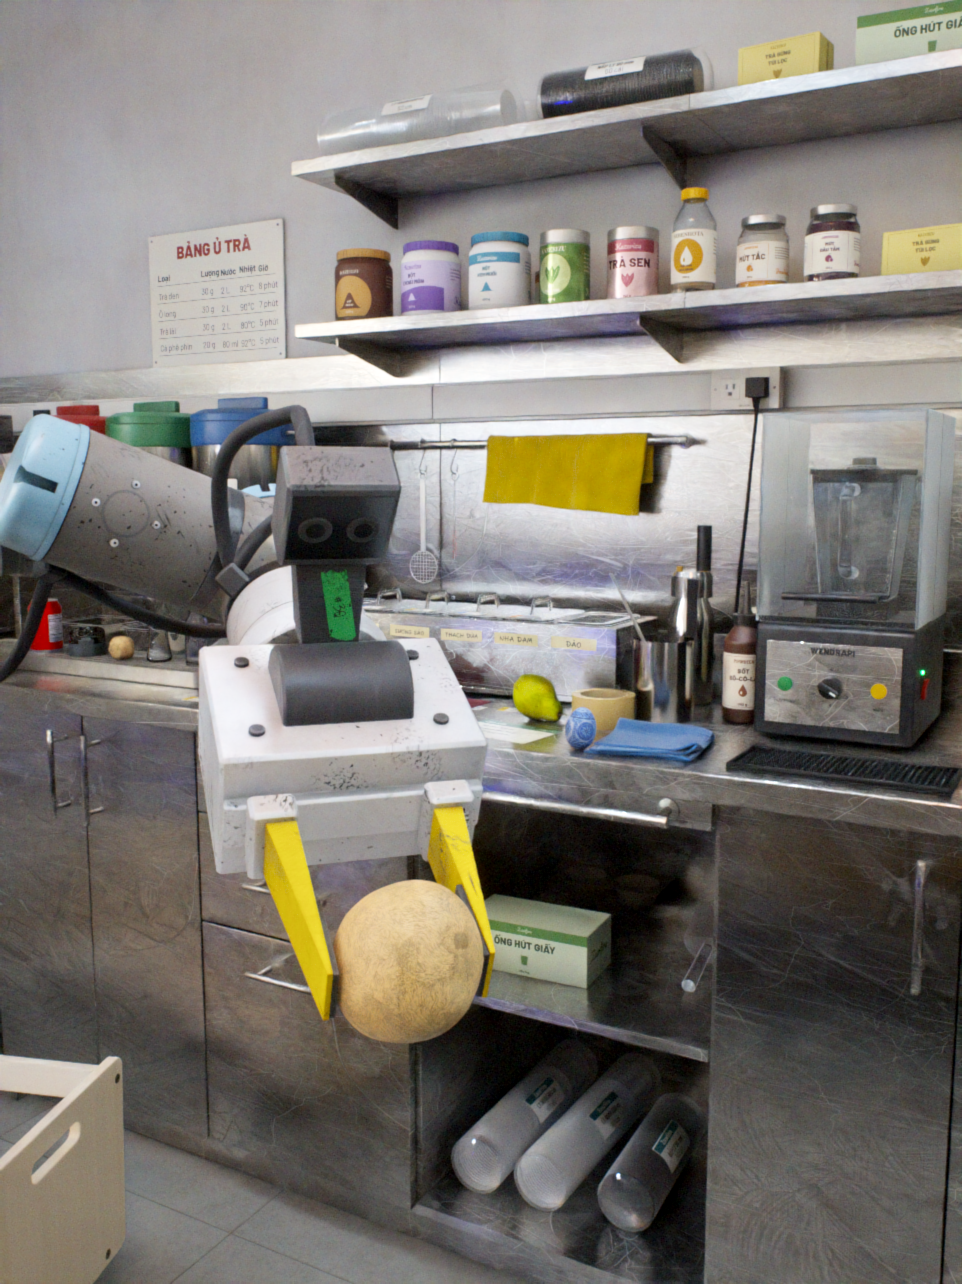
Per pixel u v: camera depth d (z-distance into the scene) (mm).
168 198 2680
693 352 2109
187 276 2670
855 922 1485
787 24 1969
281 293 2545
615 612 2245
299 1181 2092
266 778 405
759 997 1561
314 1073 1970
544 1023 2289
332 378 2506
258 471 2287
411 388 2377
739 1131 1598
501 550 2352
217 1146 2185
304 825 414
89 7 2730
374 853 438
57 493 490
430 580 2389
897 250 1748
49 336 2923
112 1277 1878
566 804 1598
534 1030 2251
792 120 1857
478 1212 1872
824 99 1755
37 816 2244
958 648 1946
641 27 2093
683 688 1829
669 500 2165
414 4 2311
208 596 535
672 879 2186
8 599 2892
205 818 2025
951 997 1437
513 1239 1807
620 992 1805
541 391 2234
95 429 2517
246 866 408
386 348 2373
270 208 2542
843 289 1726
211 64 2575
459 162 2100
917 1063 1467
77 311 2865
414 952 333
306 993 1900
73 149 2808
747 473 2087
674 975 1867
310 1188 2080
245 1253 1936
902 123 1873
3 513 490
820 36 1750
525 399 2253
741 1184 1606
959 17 1659
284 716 416
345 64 2406
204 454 2292
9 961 2338
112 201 2766
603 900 2202
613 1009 1747
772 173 2010
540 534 2304
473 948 346
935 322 1905
